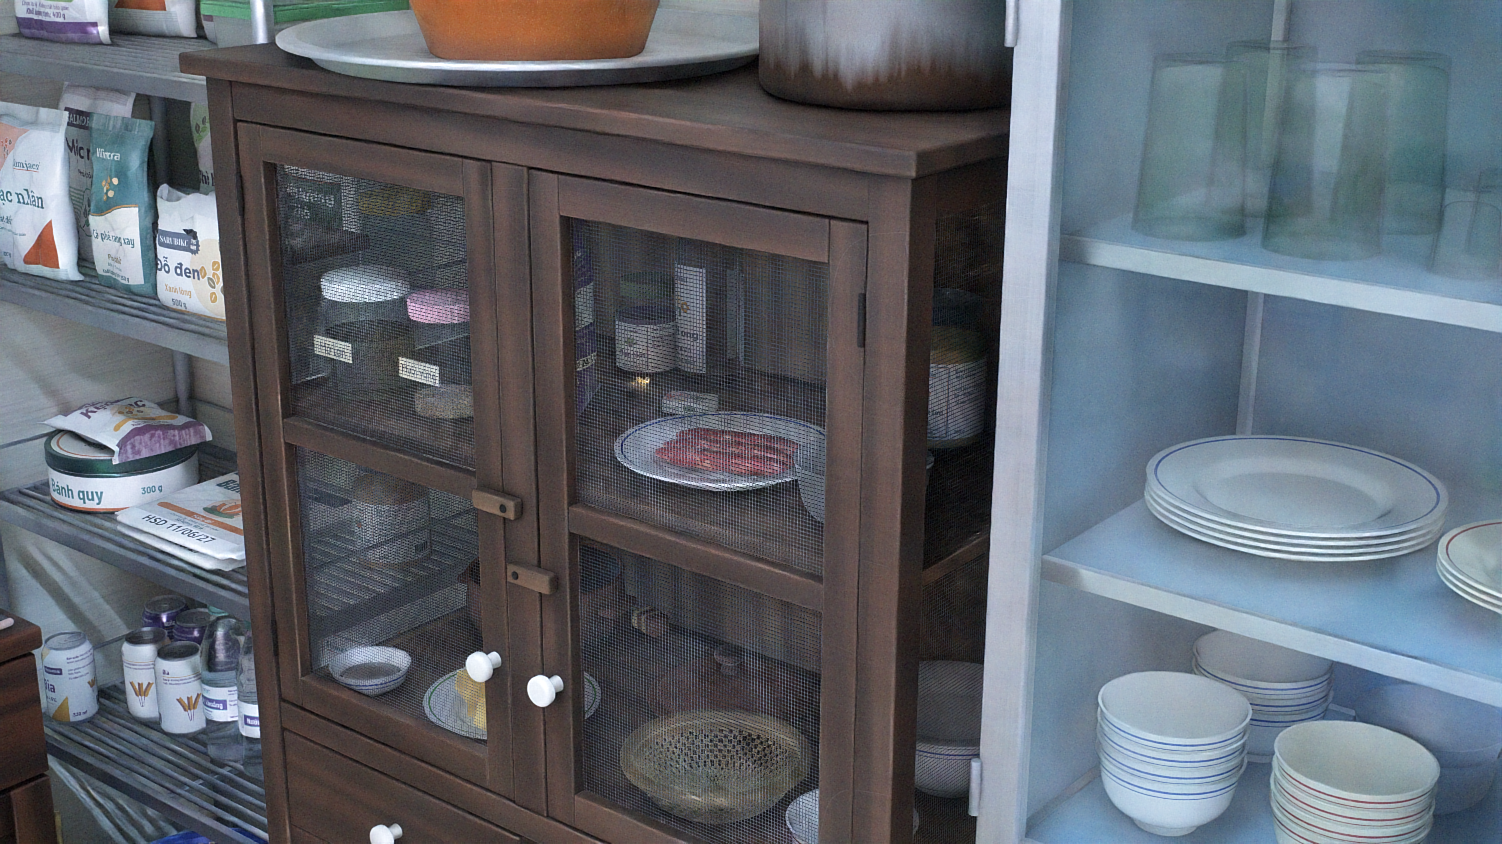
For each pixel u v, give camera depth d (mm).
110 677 2767
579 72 1599
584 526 1661
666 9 1988
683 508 1596
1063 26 1262
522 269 1627
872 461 1434
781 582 1531
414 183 1688
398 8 2100
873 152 1343
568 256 1605
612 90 1594
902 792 1519
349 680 1956
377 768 1938
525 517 1702
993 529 1389
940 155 1347
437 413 1766
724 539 1574
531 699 1718
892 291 1384
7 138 2353
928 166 1338
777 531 1535
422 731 1877
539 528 1699
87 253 2439
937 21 1460
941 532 1584
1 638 2131
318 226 2139
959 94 1482
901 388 1401
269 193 1833
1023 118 1291
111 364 2664
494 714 1799
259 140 1813
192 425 2466
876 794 1513
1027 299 1324
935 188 1379
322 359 2055
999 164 1452
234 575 2262
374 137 1706
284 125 1782
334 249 1986
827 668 1519
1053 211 1301
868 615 1473
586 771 1756
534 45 1695
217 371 2735
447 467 1763
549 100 1538
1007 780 1437
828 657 1516
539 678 1709
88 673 2581
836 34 1478
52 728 2591
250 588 1997
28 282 2353
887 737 1491
